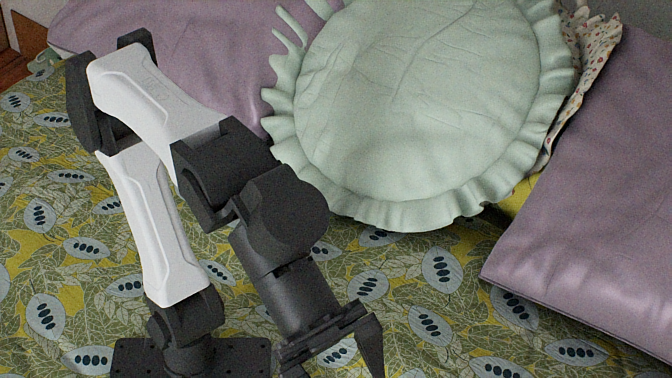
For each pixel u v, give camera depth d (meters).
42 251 1.548
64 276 1.510
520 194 1.602
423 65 1.548
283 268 0.952
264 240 0.895
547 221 1.426
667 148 1.389
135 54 1.098
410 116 1.540
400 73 1.556
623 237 1.340
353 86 1.587
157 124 1.009
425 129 1.534
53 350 1.418
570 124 1.494
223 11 1.726
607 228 1.367
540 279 1.403
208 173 0.949
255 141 0.972
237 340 1.399
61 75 1.928
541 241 1.416
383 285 1.485
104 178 1.669
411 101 1.539
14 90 1.909
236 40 1.706
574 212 1.396
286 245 0.881
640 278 1.315
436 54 1.550
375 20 1.632
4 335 1.439
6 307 1.480
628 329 1.341
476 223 1.603
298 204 0.893
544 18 1.594
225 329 1.428
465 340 1.408
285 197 0.892
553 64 1.550
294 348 0.915
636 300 1.317
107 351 1.411
